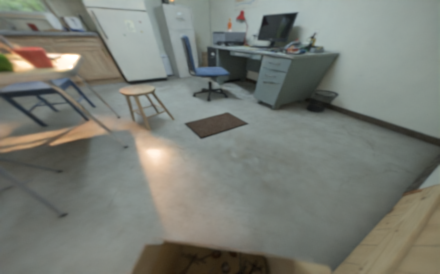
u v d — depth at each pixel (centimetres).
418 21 108.4
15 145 121.5
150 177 96.7
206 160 110.2
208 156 113.8
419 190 80.6
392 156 116.7
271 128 148.7
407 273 39.8
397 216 69.6
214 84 272.8
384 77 135.9
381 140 134.3
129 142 126.8
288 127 150.8
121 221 74.0
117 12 188.5
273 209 80.2
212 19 293.3
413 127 135.6
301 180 96.3
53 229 70.7
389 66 130.3
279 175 99.5
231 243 66.9
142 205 81.0
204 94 227.9
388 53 127.3
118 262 60.9
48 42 190.6
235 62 249.1
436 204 59.5
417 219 55.8
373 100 149.9
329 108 188.2
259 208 80.5
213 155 114.8
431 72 114.0
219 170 102.4
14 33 171.5
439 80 112.8
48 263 60.3
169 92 233.2
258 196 86.4
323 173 101.4
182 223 73.7
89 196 85.0
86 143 124.9
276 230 71.6
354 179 97.6
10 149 117.3
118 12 188.9
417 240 48.6
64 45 199.0
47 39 188.3
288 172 101.7
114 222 73.6
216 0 261.2
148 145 123.8
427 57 112.4
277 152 118.7
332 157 114.8
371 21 126.8
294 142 130.0
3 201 81.8
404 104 133.5
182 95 223.0
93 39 207.8
